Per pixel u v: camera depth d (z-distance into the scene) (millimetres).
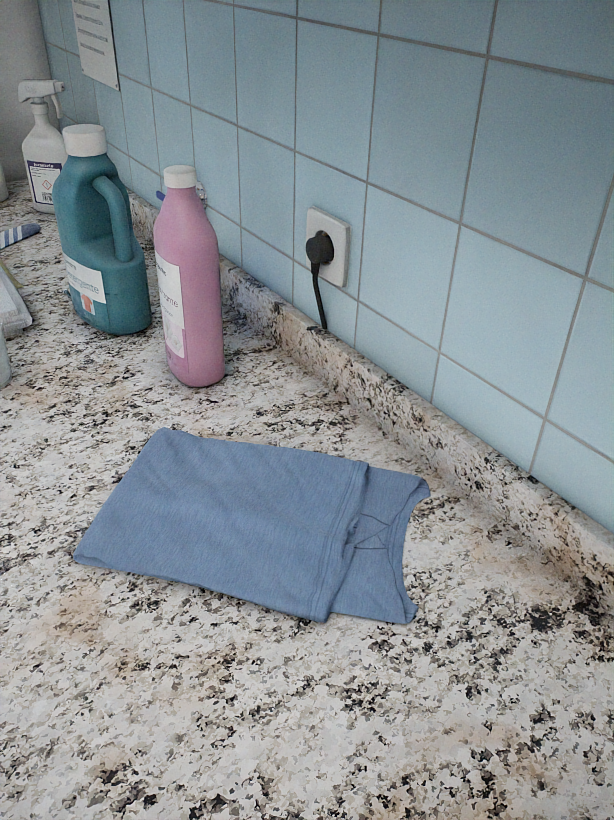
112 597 659
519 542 728
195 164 1133
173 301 880
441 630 636
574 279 593
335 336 937
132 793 513
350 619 644
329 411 914
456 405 776
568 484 674
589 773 531
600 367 600
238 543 703
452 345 750
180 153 1167
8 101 1600
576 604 663
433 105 664
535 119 575
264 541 704
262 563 683
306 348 979
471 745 548
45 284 1207
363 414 908
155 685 585
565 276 600
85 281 1030
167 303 897
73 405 913
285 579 665
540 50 552
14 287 1125
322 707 571
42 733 548
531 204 606
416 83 673
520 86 577
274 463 805
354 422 895
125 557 683
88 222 989
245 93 937
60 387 947
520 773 530
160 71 1132
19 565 688
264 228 1010
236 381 968
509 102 591
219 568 678
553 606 660
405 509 763
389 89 706
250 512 727
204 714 564
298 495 763
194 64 1029
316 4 759
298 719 562
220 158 1055
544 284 621
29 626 630
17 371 978
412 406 813
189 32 1012
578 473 659
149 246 1353
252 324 1100
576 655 617
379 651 616
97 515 729
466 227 678
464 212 674
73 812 501
